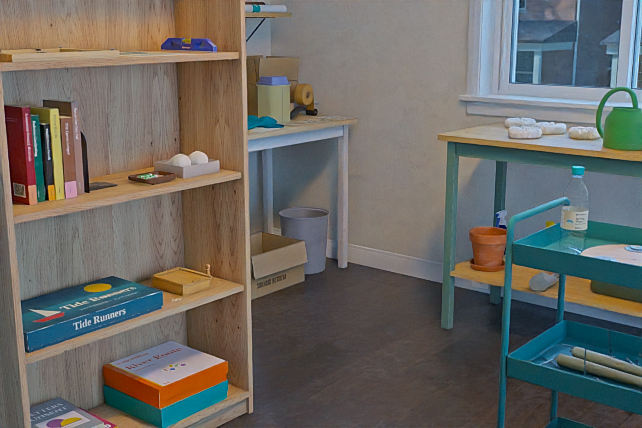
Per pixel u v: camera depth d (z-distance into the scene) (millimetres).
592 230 2264
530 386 2954
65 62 2057
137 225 2651
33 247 2378
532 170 3701
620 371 2085
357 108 4246
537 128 3216
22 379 2079
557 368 2165
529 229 3760
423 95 3987
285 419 2713
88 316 2240
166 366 2618
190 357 2687
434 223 4074
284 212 4331
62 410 2389
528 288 3209
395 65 4057
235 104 2544
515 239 3813
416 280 4133
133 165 2606
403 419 2713
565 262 1964
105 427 2384
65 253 2463
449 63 3869
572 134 3193
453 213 3368
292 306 3766
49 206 2116
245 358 2715
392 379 3010
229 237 2664
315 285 4057
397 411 2768
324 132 4048
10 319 2054
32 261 2382
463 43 3806
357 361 3167
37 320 2191
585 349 2100
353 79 4230
